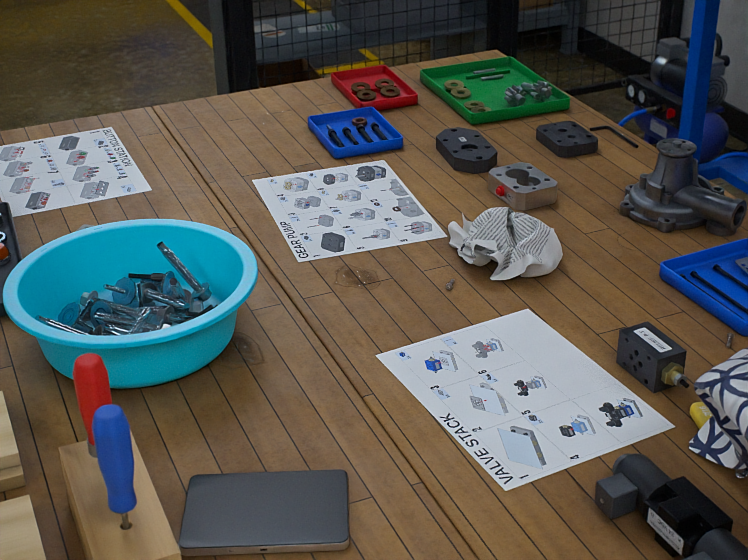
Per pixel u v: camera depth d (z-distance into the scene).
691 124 3.392
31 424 1.280
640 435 1.241
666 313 1.453
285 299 1.501
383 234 1.650
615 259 1.575
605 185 1.775
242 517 1.129
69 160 1.895
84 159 1.897
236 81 3.742
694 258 1.545
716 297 1.478
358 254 1.601
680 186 1.648
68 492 1.133
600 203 1.723
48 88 4.748
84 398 1.040
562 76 4.752
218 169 1.854
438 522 1.130
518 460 1.209
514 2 4.029
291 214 1.710
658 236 1.630
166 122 2.029
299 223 1.684
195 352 1.326
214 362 1.378
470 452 1.222
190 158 1.895
